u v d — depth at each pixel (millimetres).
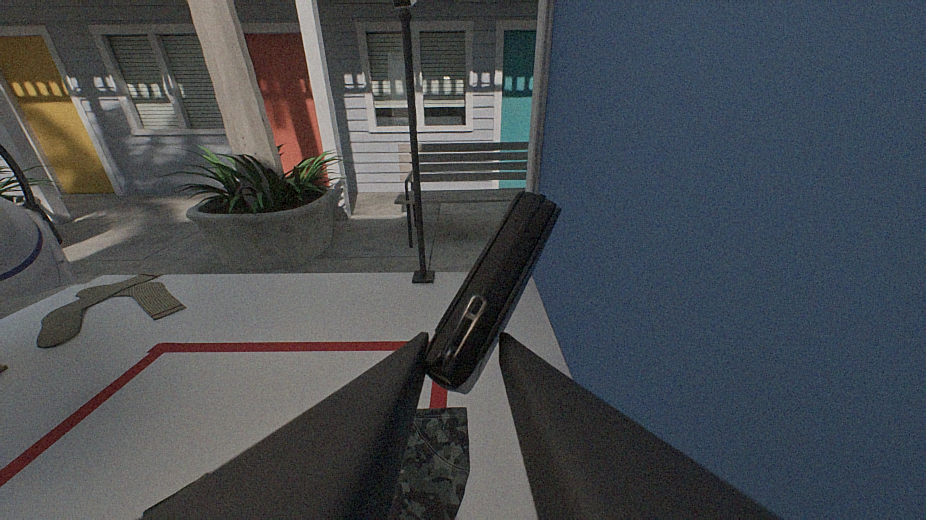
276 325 754
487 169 3336
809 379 186
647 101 347
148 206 4487
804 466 189
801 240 190
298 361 648
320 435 63
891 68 149
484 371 618
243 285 923
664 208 319
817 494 182
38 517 406
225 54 2338
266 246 2602
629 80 384
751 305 223
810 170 184
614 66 422
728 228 242
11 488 437
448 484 434
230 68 2373
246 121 2514
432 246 3168
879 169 154
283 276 969
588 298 519
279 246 2624
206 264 2829
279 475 52
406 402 87
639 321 367
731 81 238
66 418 535
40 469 460
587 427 66
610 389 443
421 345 124
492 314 124
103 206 4511
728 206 242
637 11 365
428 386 587
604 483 51
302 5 2980
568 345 622
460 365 116
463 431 504
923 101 139
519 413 89
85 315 798
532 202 146
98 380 608
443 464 458
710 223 260
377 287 905
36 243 559
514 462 462
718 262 252
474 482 438
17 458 474
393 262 2827
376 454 61
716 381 255
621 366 411
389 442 68
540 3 1149
